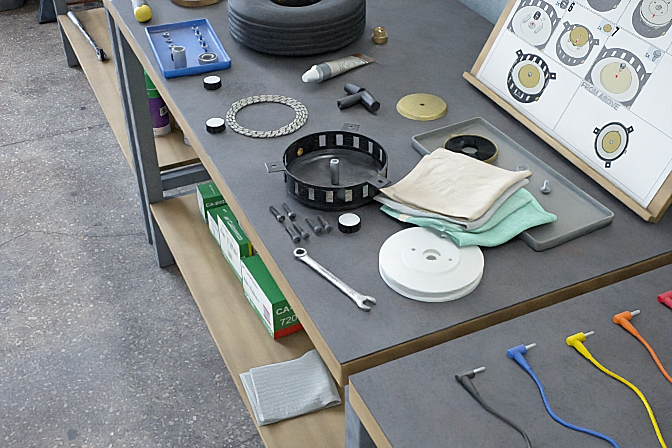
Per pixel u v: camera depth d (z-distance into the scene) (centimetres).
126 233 255.2
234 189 118.2
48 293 233.4
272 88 142.4
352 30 152.9
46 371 209.9
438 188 115.0
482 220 107.9
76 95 326.0
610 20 120.9
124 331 221.2
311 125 132.4
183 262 208.0
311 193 116.8
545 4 131.6
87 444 191.7
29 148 294.8
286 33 147.4
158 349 215.8
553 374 89.9
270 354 182.7
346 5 150.5
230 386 205.6
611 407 86.2
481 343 93.7
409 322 96.5
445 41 157.1
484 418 85.2
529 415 85.4
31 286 235.8
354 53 153.2
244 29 151.0
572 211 113.0
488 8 163.7
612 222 111.6
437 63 149.7
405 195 113.1
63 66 346.2
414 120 133.5
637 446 82.3
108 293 233.3
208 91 141.7
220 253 210.8
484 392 87.9
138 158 223.7
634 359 91.6
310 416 168.8
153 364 211.6
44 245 250.7
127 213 263.5
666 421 84.7
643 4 116.7
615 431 83.8
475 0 167.1
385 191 114.4
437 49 154.3
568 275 103.0
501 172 115.7
